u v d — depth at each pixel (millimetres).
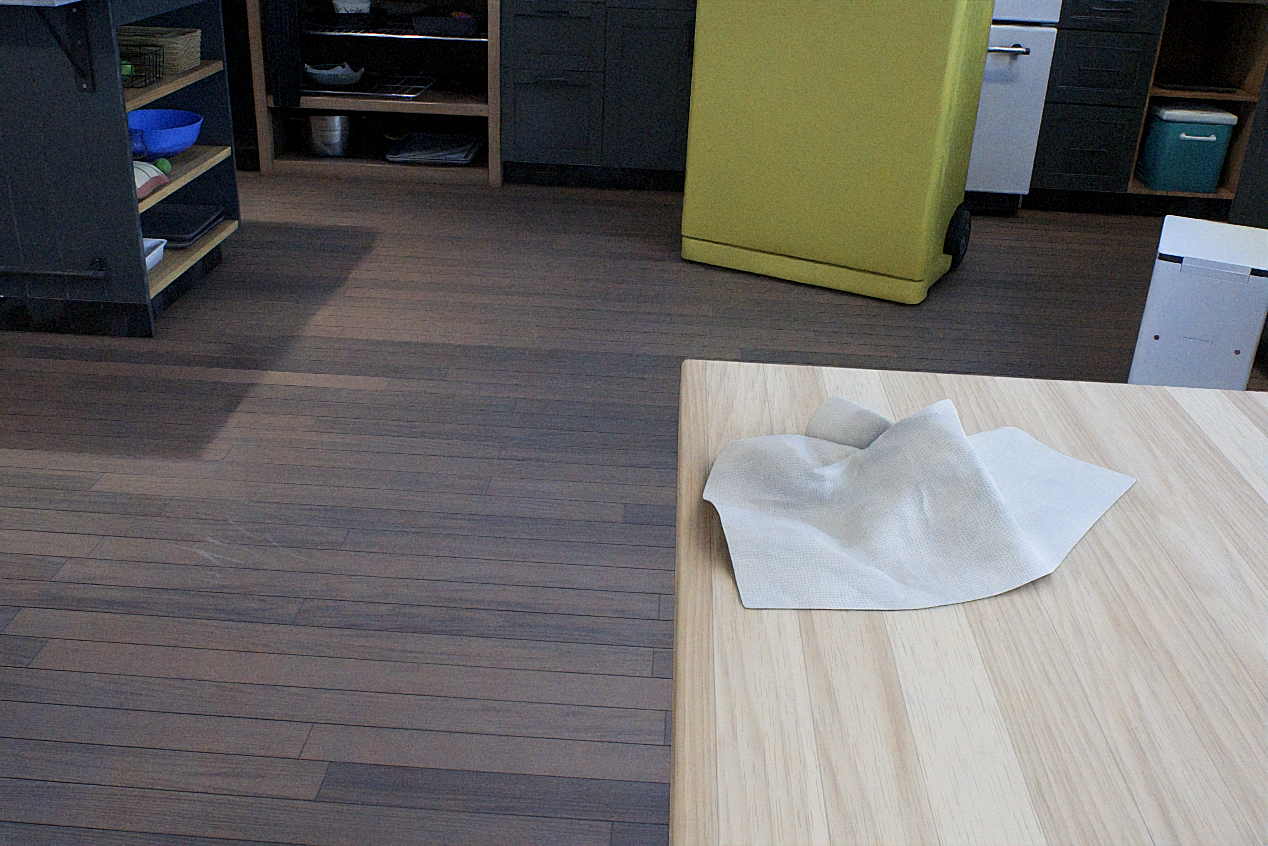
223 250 3921
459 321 3416
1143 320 2758
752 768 522
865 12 3432
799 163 3685
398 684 1926
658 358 3225
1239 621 640
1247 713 568
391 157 4815
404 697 1897
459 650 2015
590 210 4535
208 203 3786
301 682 1920
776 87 3637
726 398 879
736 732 543
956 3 3307
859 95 3524
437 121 5345
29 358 3054
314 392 2935
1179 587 669
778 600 639
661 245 4163
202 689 1892
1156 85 4679
